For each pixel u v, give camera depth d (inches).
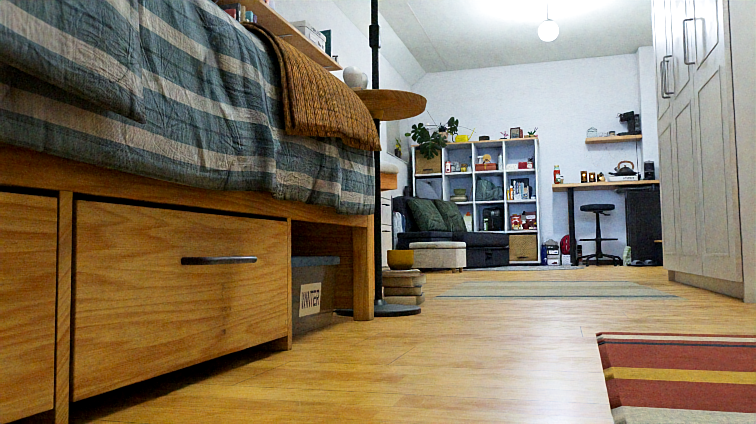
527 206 295.71
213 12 36.03
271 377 35.46
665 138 127.59
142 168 28.20
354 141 57.64
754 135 79.55
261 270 41.36
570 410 27.20
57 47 21.76
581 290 104.43
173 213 32.14
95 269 26.63
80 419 26.89
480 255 245.18
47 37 21.33
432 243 204.41
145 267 29.84
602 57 291.17
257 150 37.03
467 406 28.17
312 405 28.77
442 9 231.78
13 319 22.58
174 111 30.81
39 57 20.96
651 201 261.14
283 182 42.70
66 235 25.24
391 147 291.16
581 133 291.70
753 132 79.60
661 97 130.74
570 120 293.43
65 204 25.24
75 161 25.73
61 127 23.50
